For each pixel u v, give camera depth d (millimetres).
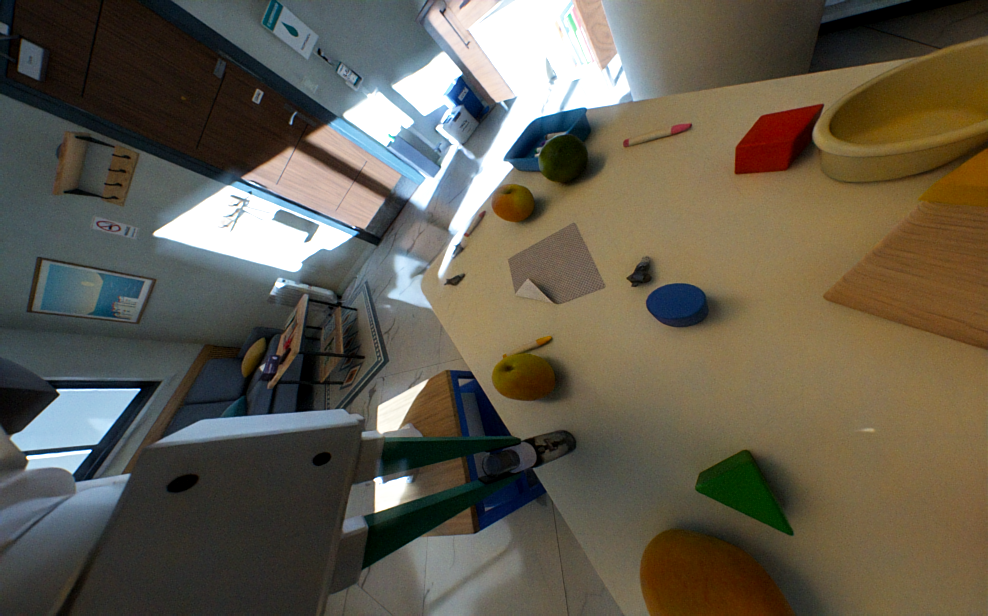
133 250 2090
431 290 548
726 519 164
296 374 2387
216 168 1968
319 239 2633
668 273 243
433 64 2082
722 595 115
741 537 157
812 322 171
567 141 318
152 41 1500
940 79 153
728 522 163
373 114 2139
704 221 239
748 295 198
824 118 169
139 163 1792
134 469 75
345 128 2114
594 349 263
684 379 205
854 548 132
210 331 2810
